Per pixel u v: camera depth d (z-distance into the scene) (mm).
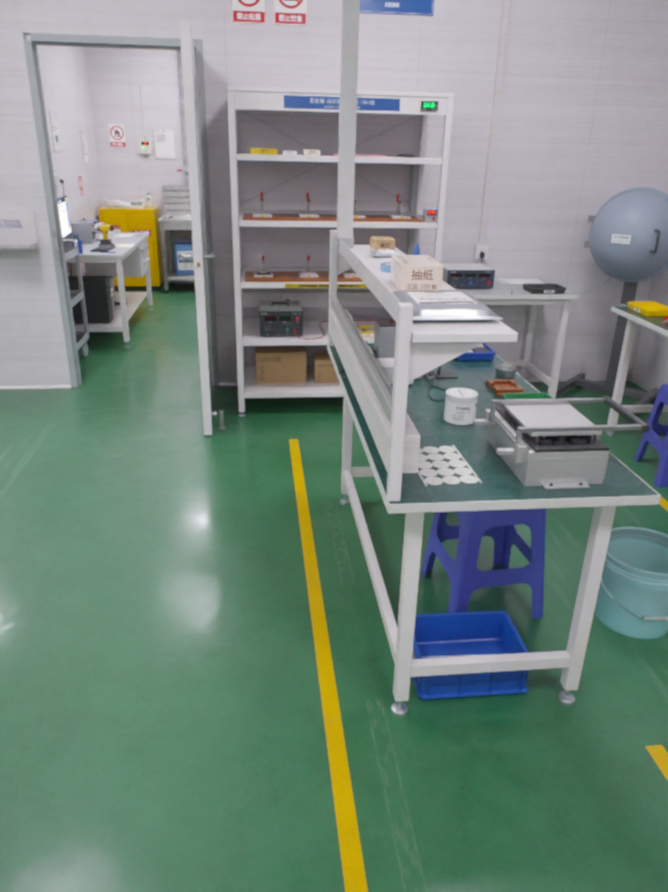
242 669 2202
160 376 4969
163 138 7634
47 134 4122
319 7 3968
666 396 3496
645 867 1618
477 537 2317
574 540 2981
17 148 4091
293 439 3946
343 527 3042
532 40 4154
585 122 4374
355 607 2512
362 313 4716
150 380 4880
